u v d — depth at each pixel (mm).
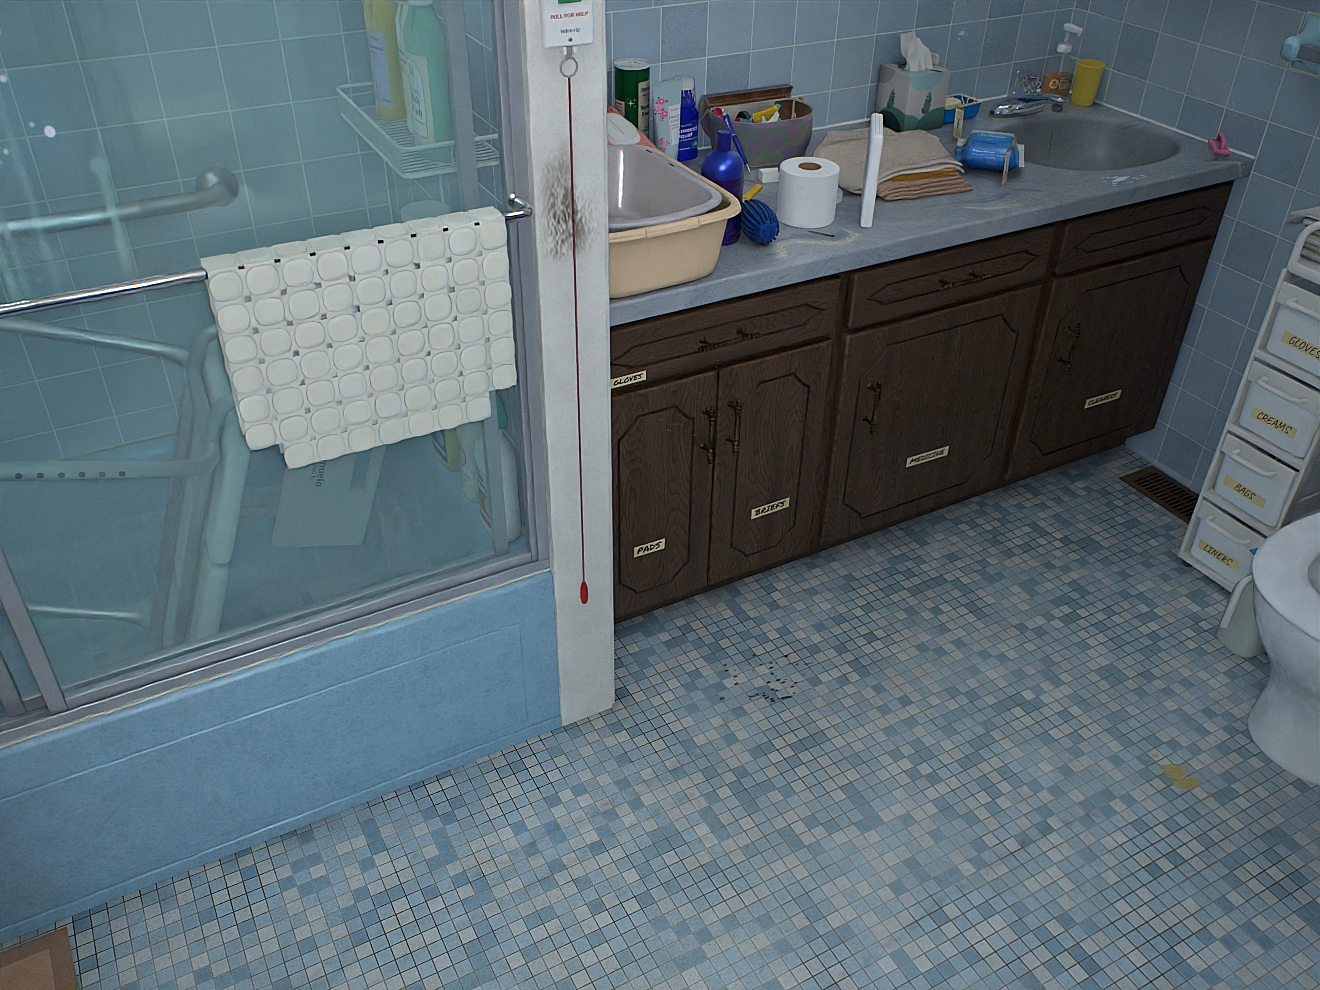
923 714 2179
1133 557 2584
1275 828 1971
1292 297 2148
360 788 1968
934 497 2535
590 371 1729
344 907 1818
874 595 2463
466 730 2015
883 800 2009
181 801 1782
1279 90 2349
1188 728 2159
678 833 1945
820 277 2047
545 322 1642
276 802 1882
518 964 1742
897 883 1870
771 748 2103
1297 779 2061
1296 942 1792
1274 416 2259
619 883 1862
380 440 1551
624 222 1753
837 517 2403
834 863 1900
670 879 1869
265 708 1771
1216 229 2521
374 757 1938
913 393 2311
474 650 1920
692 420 2055
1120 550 2604
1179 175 2349
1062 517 2705
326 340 1434
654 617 2394
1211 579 2524
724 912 1821
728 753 2092
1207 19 2447
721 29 2313
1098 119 2684
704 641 2336
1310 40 2214
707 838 1937
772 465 2218
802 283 2022
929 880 1875
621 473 2034
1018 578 2517
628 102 2217
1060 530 2663
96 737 1642
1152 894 1859
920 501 2517
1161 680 2263
